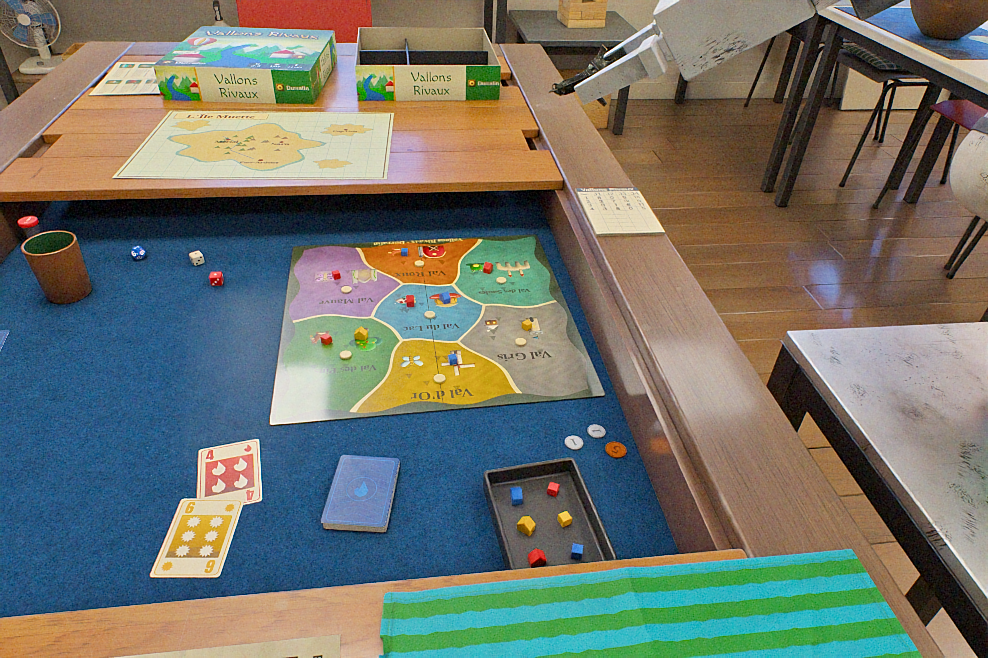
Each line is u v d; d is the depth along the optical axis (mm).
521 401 815
